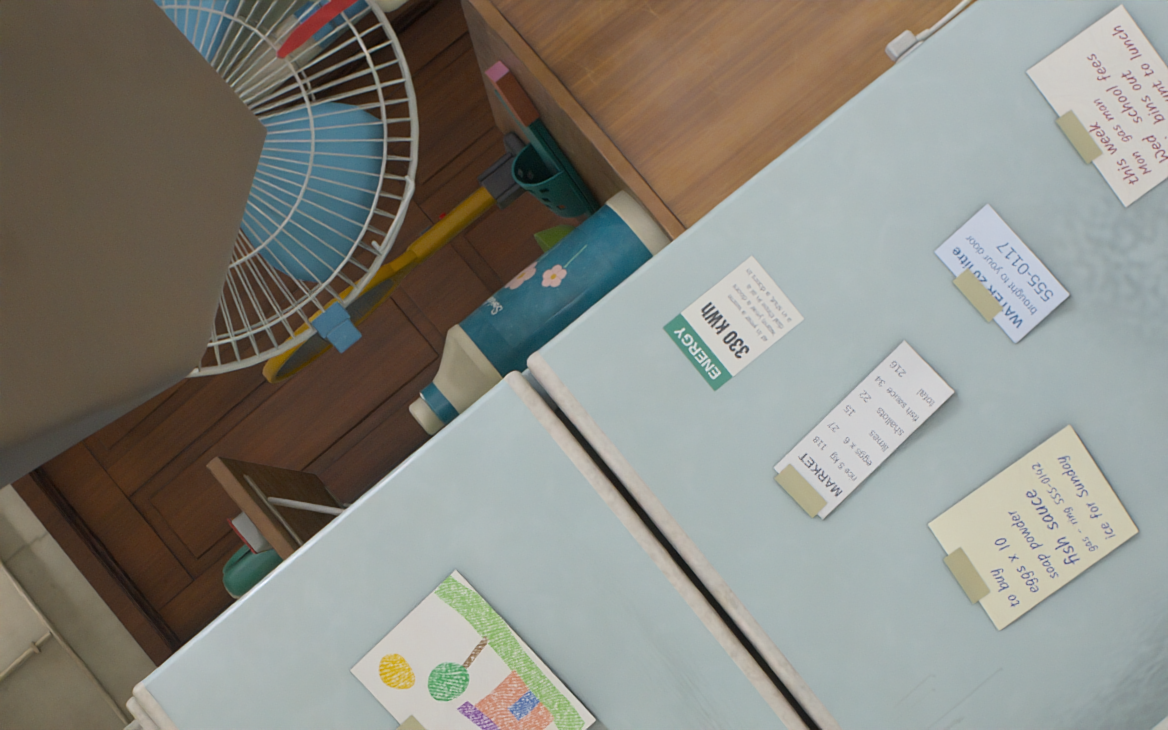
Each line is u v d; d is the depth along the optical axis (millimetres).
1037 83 1360
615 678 1432
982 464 1395
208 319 72
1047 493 1390
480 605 1430
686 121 2164
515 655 1432
